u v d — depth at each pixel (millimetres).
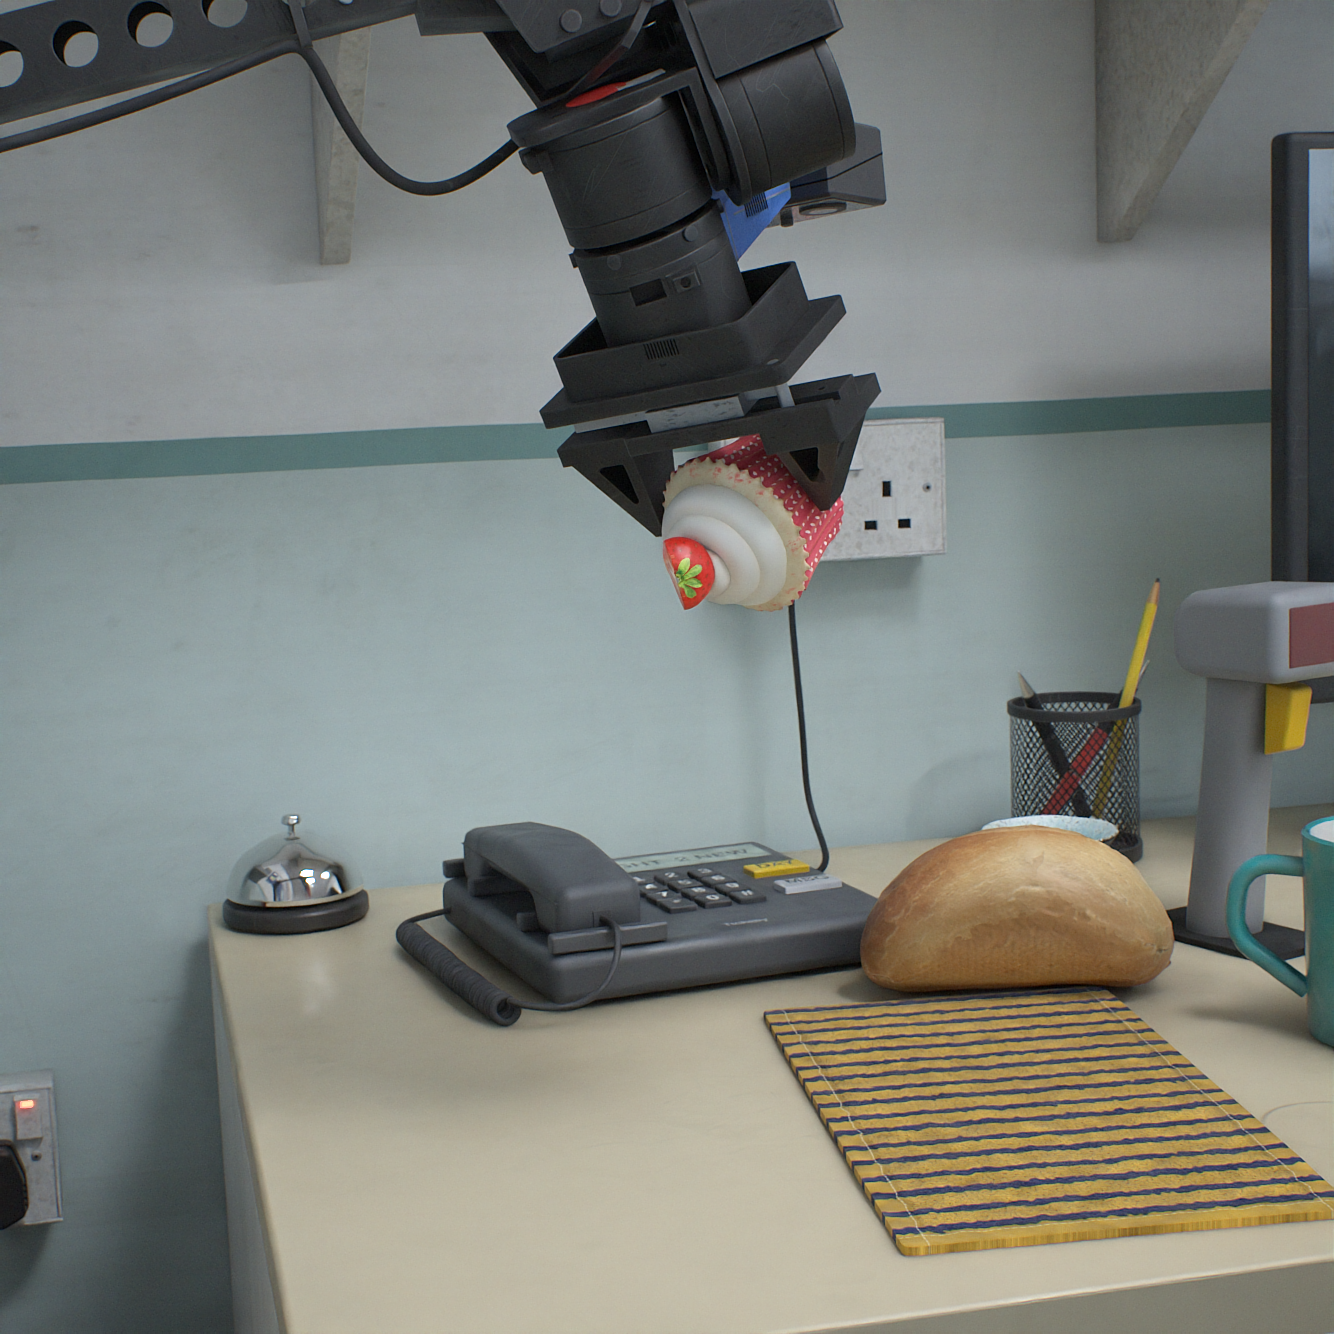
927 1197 881
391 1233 875
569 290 1434
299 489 1411
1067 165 1499
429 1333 785
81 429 1377
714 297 860
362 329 1407
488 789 1463
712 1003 1161
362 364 1410
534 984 1173
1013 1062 1039
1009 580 1526
